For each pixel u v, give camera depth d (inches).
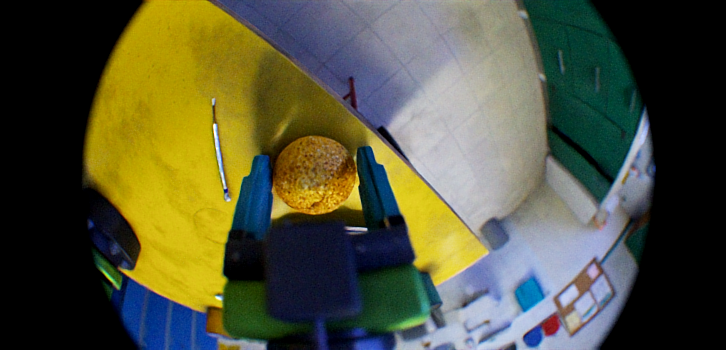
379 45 29.05
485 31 29.16
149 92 3.35
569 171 49.39
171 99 3.94
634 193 24.61
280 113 5.59
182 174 5.63
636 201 23.76
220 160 5.71
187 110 4.42
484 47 31.58
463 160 50.50
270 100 5.25
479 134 46.16
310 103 5.66
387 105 36.56
